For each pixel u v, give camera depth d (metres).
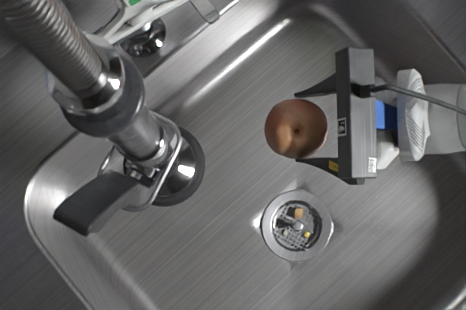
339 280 0.908
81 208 0.354
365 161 0.555
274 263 0.912
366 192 0.926
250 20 0.863
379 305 0.901
